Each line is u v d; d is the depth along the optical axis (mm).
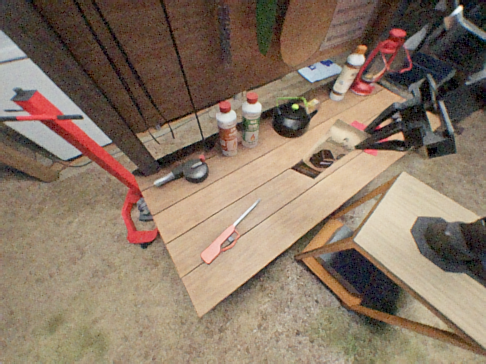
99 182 1570
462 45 166
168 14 370
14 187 1524
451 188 1629
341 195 612
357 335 1068
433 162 1784
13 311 1087
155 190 605
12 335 1029
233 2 421
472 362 1018
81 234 1334
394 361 1012
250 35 505
